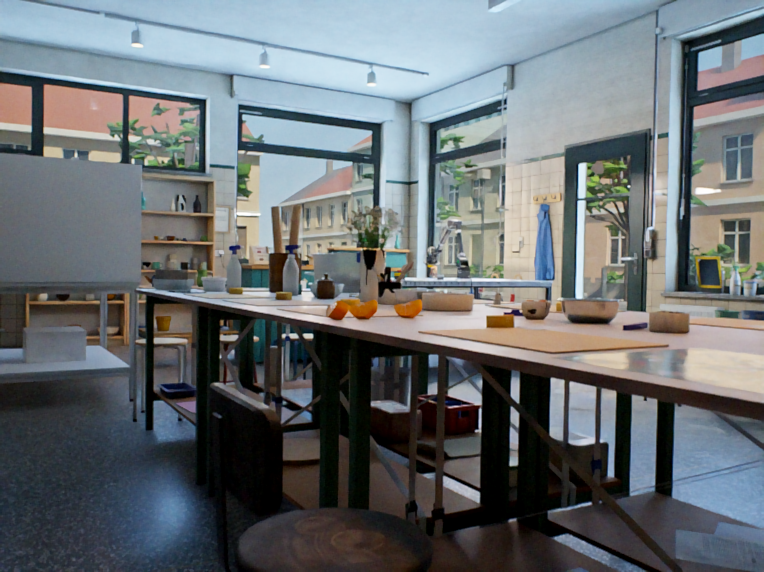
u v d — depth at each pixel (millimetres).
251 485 960
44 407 4412
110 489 2825
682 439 3848
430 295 2264
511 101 8058
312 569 1023
